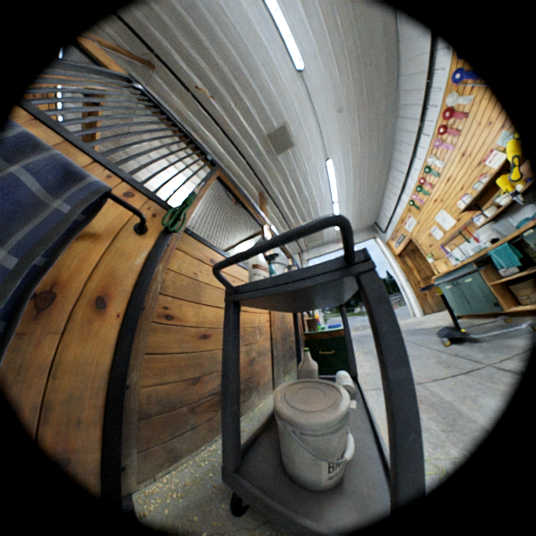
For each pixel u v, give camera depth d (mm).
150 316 344
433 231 1167
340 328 957
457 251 751
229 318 343
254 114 1254
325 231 3900
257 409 516
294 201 2906
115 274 248
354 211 3012
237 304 381
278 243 221
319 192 2611
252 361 735
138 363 239
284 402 229
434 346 501
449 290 763
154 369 280
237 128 1450
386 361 105
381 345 121
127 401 152
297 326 874
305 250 4976
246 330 816
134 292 284
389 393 79
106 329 182
